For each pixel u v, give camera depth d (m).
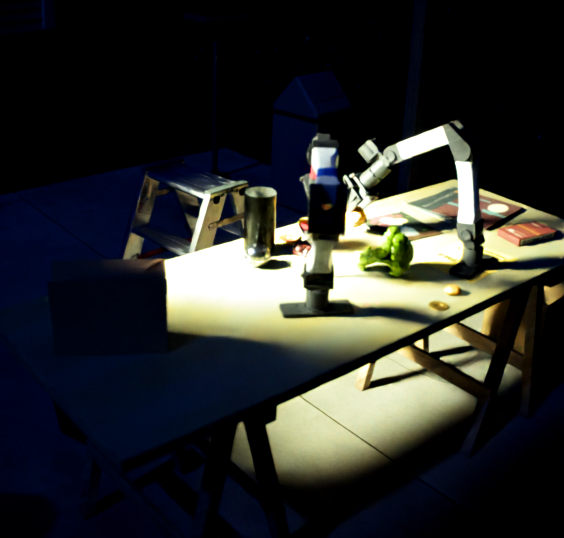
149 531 2.367
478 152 2.311
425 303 2.195
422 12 4.077
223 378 1.819
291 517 2.451
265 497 2.064
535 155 5.815
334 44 7.194
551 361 3.358
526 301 2.579
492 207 2.894
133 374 1.819
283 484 2.595
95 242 4.352
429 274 2.369
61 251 4.227
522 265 2.454
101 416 1.665
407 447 2.795
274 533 2.152
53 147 5.930
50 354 1.881
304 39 7.519
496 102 6.013
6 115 6.843
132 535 2.347
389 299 2.210
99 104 7.237
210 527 1.926
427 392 3.120
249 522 2.424
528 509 2.498
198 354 1.910
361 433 2.865
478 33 5.908
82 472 2.603
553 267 2.449
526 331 2.744
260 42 8.057
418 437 2.850
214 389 1.777
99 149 5.870
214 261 2.399
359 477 2.638
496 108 6.009
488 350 2.988
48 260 4.118
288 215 4.818
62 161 5.528
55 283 1.790
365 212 2.810
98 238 4.404
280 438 2.823
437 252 2.520
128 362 1.865
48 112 6.862
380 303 2.186
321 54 7.415
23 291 3.786
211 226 2.955
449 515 2.473
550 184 5.582
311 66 7.494
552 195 5.329
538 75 5.646
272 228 2.417
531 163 5.853
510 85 5.817
